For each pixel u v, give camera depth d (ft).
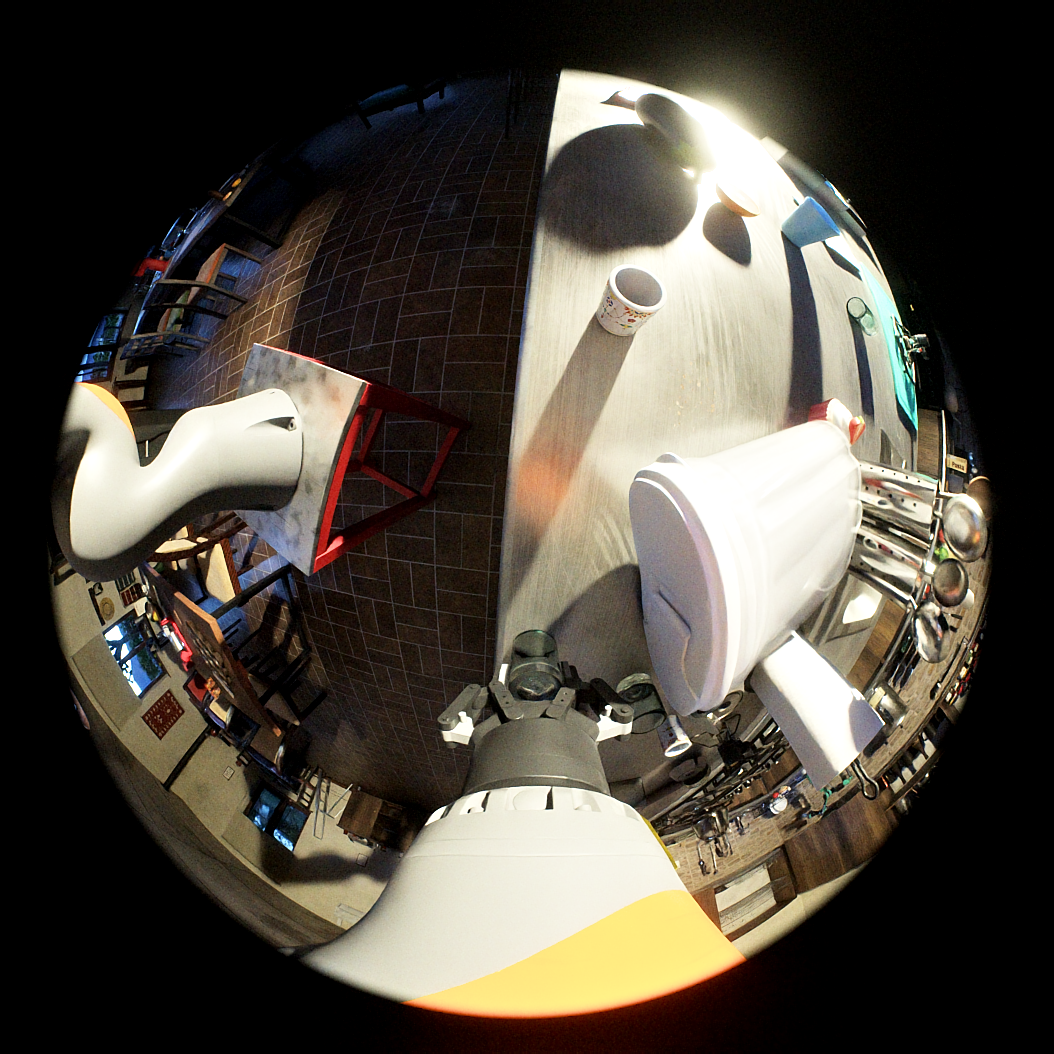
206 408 0.570
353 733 6.467
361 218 1.980
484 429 3.513
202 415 0.539
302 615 4.846
